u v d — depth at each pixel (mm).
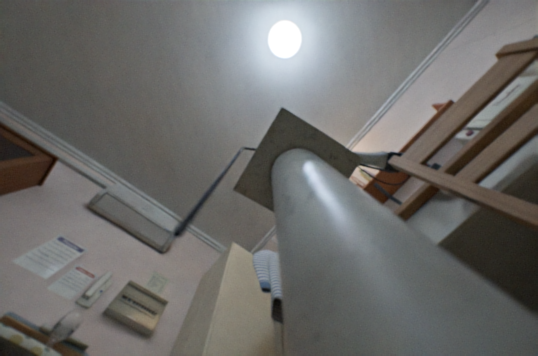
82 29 2062
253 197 547
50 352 833
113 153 2374
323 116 2293
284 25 2000
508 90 776
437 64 1982
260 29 2071
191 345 1231
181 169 2430
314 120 2303
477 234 499
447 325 78
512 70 516
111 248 1758
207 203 2542
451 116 571
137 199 2119
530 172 438
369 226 146
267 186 540
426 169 525
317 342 99
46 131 2289
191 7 2019
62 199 1830
